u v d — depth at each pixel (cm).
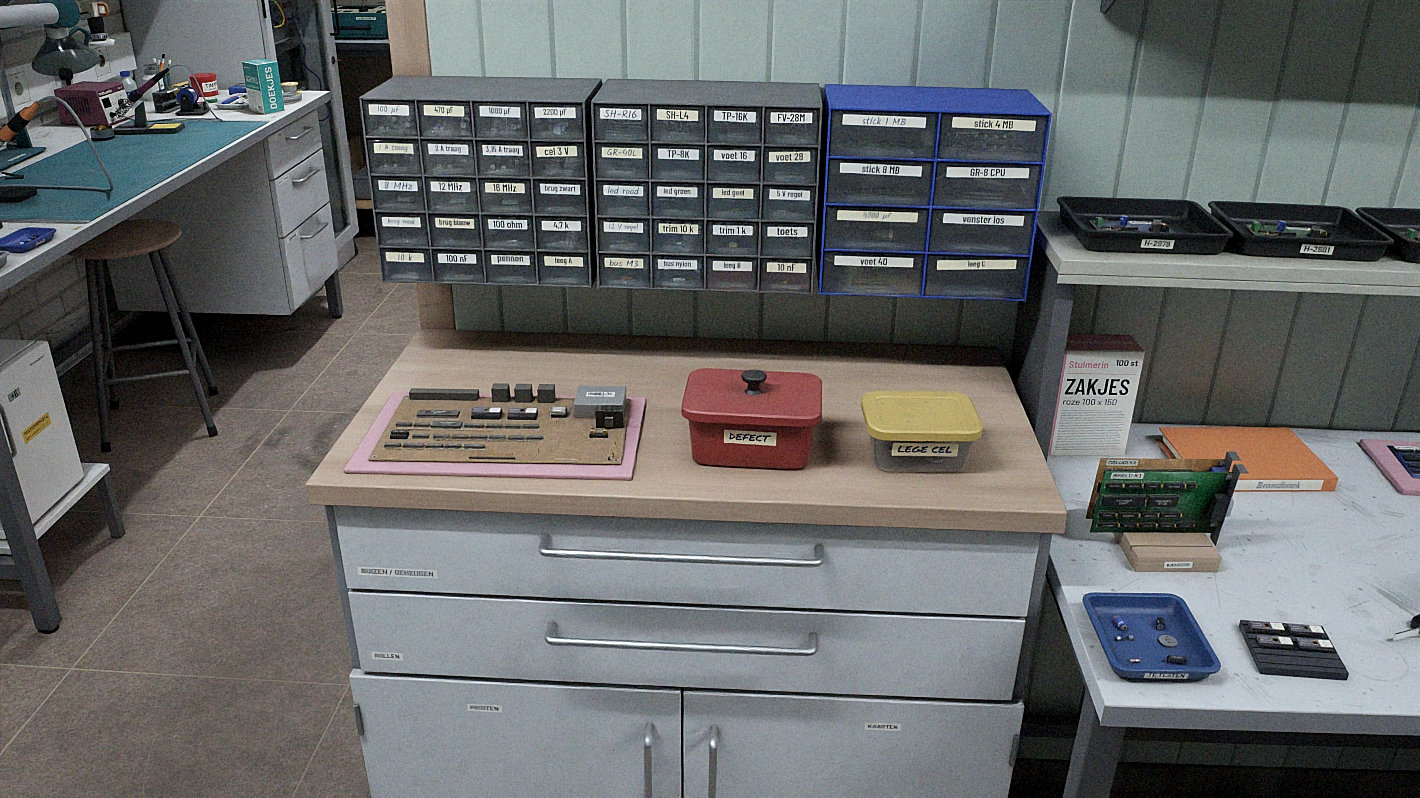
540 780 150.1
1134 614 128.1
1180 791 204.5
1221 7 144.9
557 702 143.8
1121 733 123.1
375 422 142.2
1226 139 152.4
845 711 141.9
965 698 140.1
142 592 256.0
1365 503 151.0
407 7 150.4
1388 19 144.2
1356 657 121.9
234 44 370.8
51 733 214.6
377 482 130.1
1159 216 153.3
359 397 347.3
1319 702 115.4
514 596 137.7
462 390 147.3
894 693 140.3
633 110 139.8
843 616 135.4
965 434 129.2
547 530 132.1
